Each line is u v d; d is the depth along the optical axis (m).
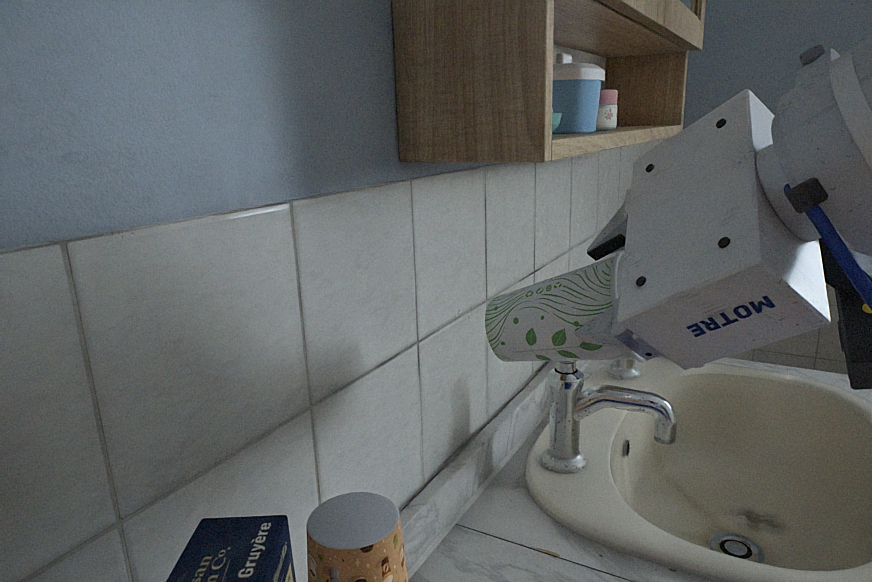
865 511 0.764
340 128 0.450
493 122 0.468
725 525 0.833
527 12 0.435
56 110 0.277
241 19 0.362
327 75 0.432
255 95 0.377
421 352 0.578
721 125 0.357
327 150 0.440
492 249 0.694
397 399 0.549
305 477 0.448
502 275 0.727
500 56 0.453
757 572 0.533
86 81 0.287
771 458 0.930
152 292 0.323
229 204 0.368
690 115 1.670
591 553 0.578
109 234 0.299
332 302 0.454
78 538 0.301
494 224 0.692
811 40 1.497
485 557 0.578
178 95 0.330
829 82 0.280
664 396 0.938
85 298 0.292
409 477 0.583
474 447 0.676
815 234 0.313
